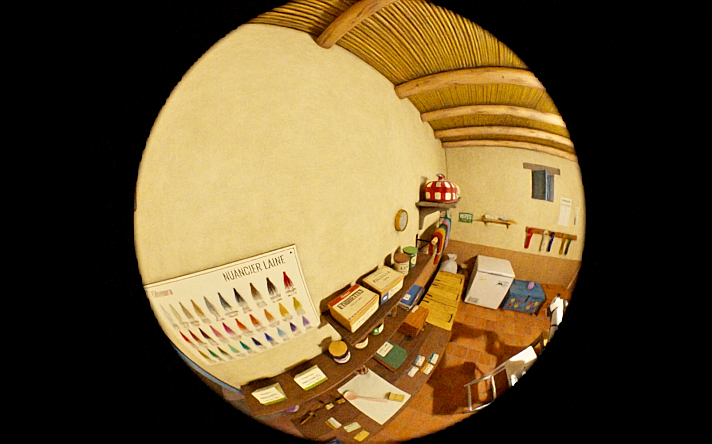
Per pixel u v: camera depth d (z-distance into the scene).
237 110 0.171
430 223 1.385
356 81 0.425
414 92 0.603
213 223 0.191
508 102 0.318
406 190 0.836
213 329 0.129
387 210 0.694
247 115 0.198
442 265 2.161
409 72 0.491
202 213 0.165
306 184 0.372
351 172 0.491
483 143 1.238
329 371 0.347
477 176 1.675
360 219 0.555
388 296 0.509
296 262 0.359
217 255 0.198
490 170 1.458
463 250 2.095
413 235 1.017
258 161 0.259
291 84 0.249
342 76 0.368
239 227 0.245
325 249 0.447
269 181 0.291
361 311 0.378
